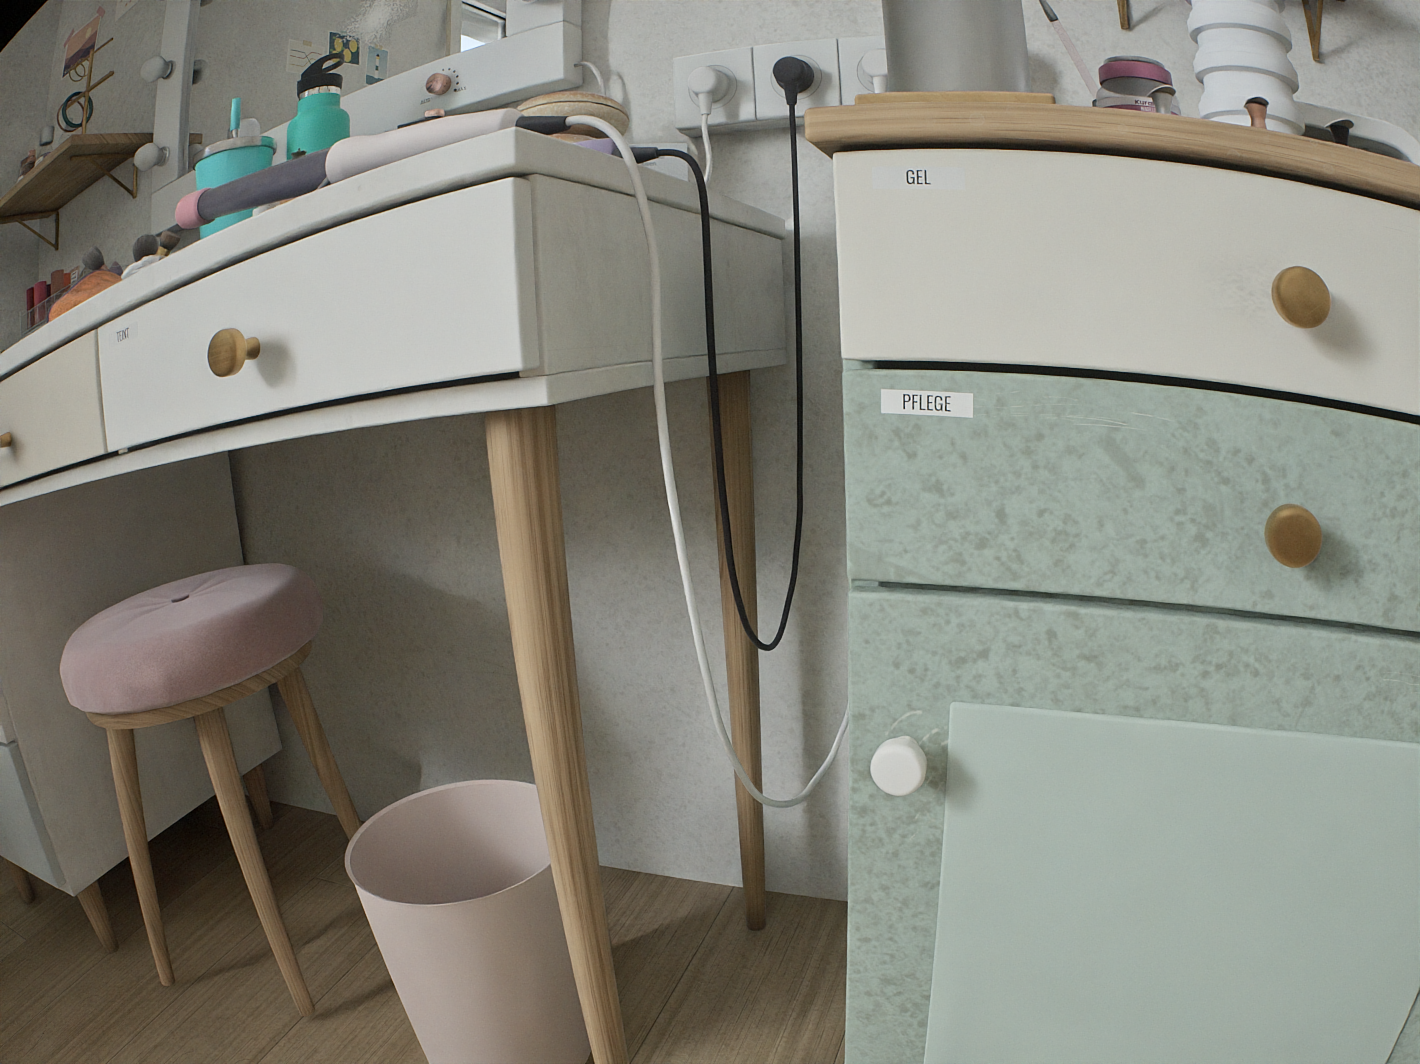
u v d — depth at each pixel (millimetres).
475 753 1176
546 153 386
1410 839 416
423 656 1142
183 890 1115
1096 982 516
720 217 624
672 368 580
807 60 682
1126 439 399
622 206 480
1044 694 463
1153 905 484
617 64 768
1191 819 458
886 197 386
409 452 1029
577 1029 814
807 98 700
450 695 1152
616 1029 655
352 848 753
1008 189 367
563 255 427
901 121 357
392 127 816
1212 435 383
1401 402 339
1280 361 356
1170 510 405
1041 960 521
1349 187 307
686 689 1039
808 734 1014
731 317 678
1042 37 643
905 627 473
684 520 959
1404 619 379
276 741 1256
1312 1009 475
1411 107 529
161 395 495
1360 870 433
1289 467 375
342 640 1179
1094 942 506
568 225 427
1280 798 436
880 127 362
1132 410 392
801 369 777
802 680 991
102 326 492
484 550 1050
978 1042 560
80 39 895
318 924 1055
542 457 487
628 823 1141
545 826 583
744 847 996
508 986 727
